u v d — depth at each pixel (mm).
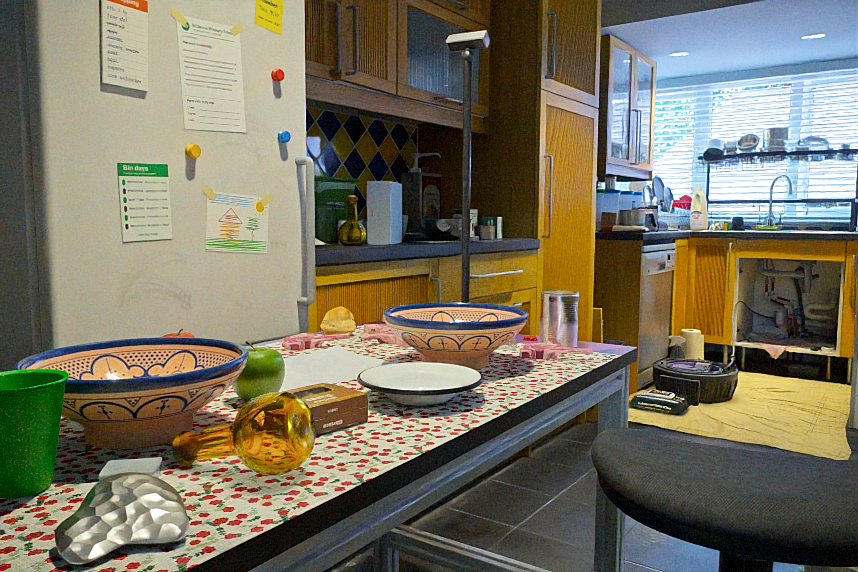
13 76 1141
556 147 2855
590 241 3201
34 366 792
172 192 1304
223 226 1403
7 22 1139
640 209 4221
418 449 758
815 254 4129
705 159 4802
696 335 4401
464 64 1484
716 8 3411
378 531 708
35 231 1146
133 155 1235
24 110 1140
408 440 788
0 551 525
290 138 1516
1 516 586
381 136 2853
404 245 2034
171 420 762
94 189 1181
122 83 1204
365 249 1879
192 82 1324
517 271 2553
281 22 1496
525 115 2743
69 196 1147
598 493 1379
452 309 1304
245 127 1433
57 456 732
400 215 2216
